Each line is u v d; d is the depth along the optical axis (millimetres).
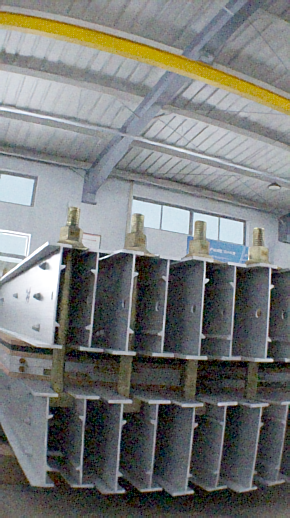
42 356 1192
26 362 1185
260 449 1112
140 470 1037
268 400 1101
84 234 10041
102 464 1037
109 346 1110
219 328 1126
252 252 1203
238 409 1104
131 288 1037
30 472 992
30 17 4809
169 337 1175
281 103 6345
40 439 987
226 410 1151
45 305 1104
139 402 1087
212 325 1159
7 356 1249
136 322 1206
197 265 1100
